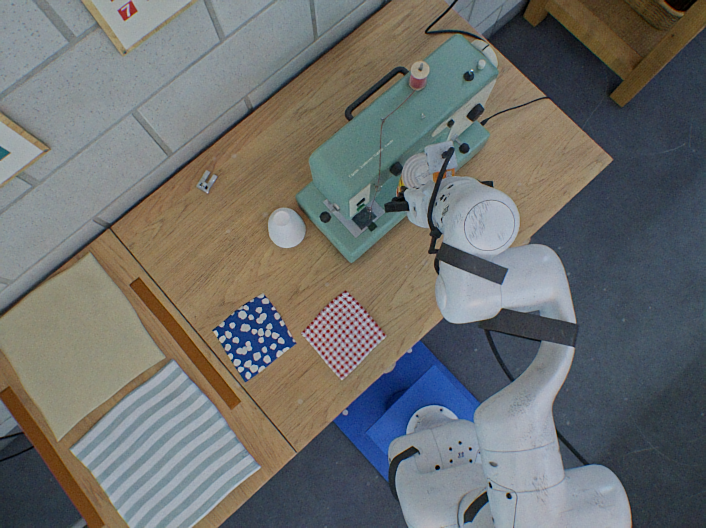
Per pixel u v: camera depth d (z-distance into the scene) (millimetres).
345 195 906
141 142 1048
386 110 929
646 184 1999
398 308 1145
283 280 1158
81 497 1069
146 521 1057
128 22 789
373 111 929
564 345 585
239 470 1076
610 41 1918
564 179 1203
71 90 823
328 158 911
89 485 1075
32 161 868
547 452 570
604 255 1944
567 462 1801
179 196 1197
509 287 586
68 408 1104
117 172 1068
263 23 1032
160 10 815
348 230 1100
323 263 1165
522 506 563
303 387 1112
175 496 1068
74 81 814
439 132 977
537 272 588
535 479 563
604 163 1211
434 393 1243
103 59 821
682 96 2071
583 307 1906
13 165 845
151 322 1140
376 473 1795
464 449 919
